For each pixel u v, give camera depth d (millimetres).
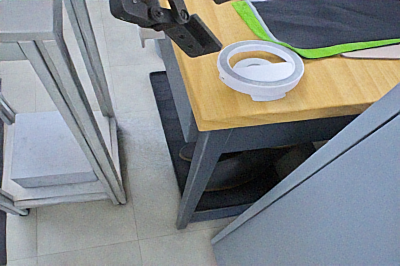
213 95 336
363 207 285
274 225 496
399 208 245
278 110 333
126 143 1288
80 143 637
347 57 380
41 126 1018
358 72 372
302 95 346
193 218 1026
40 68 414
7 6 372
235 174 1130
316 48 377
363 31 395
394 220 252
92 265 1045
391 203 252
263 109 332
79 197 1021
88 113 541
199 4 411
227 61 334
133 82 1453
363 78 368
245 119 335
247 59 360
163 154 1277
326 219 348
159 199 1180
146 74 1484
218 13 405
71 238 1083
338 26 395
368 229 284
